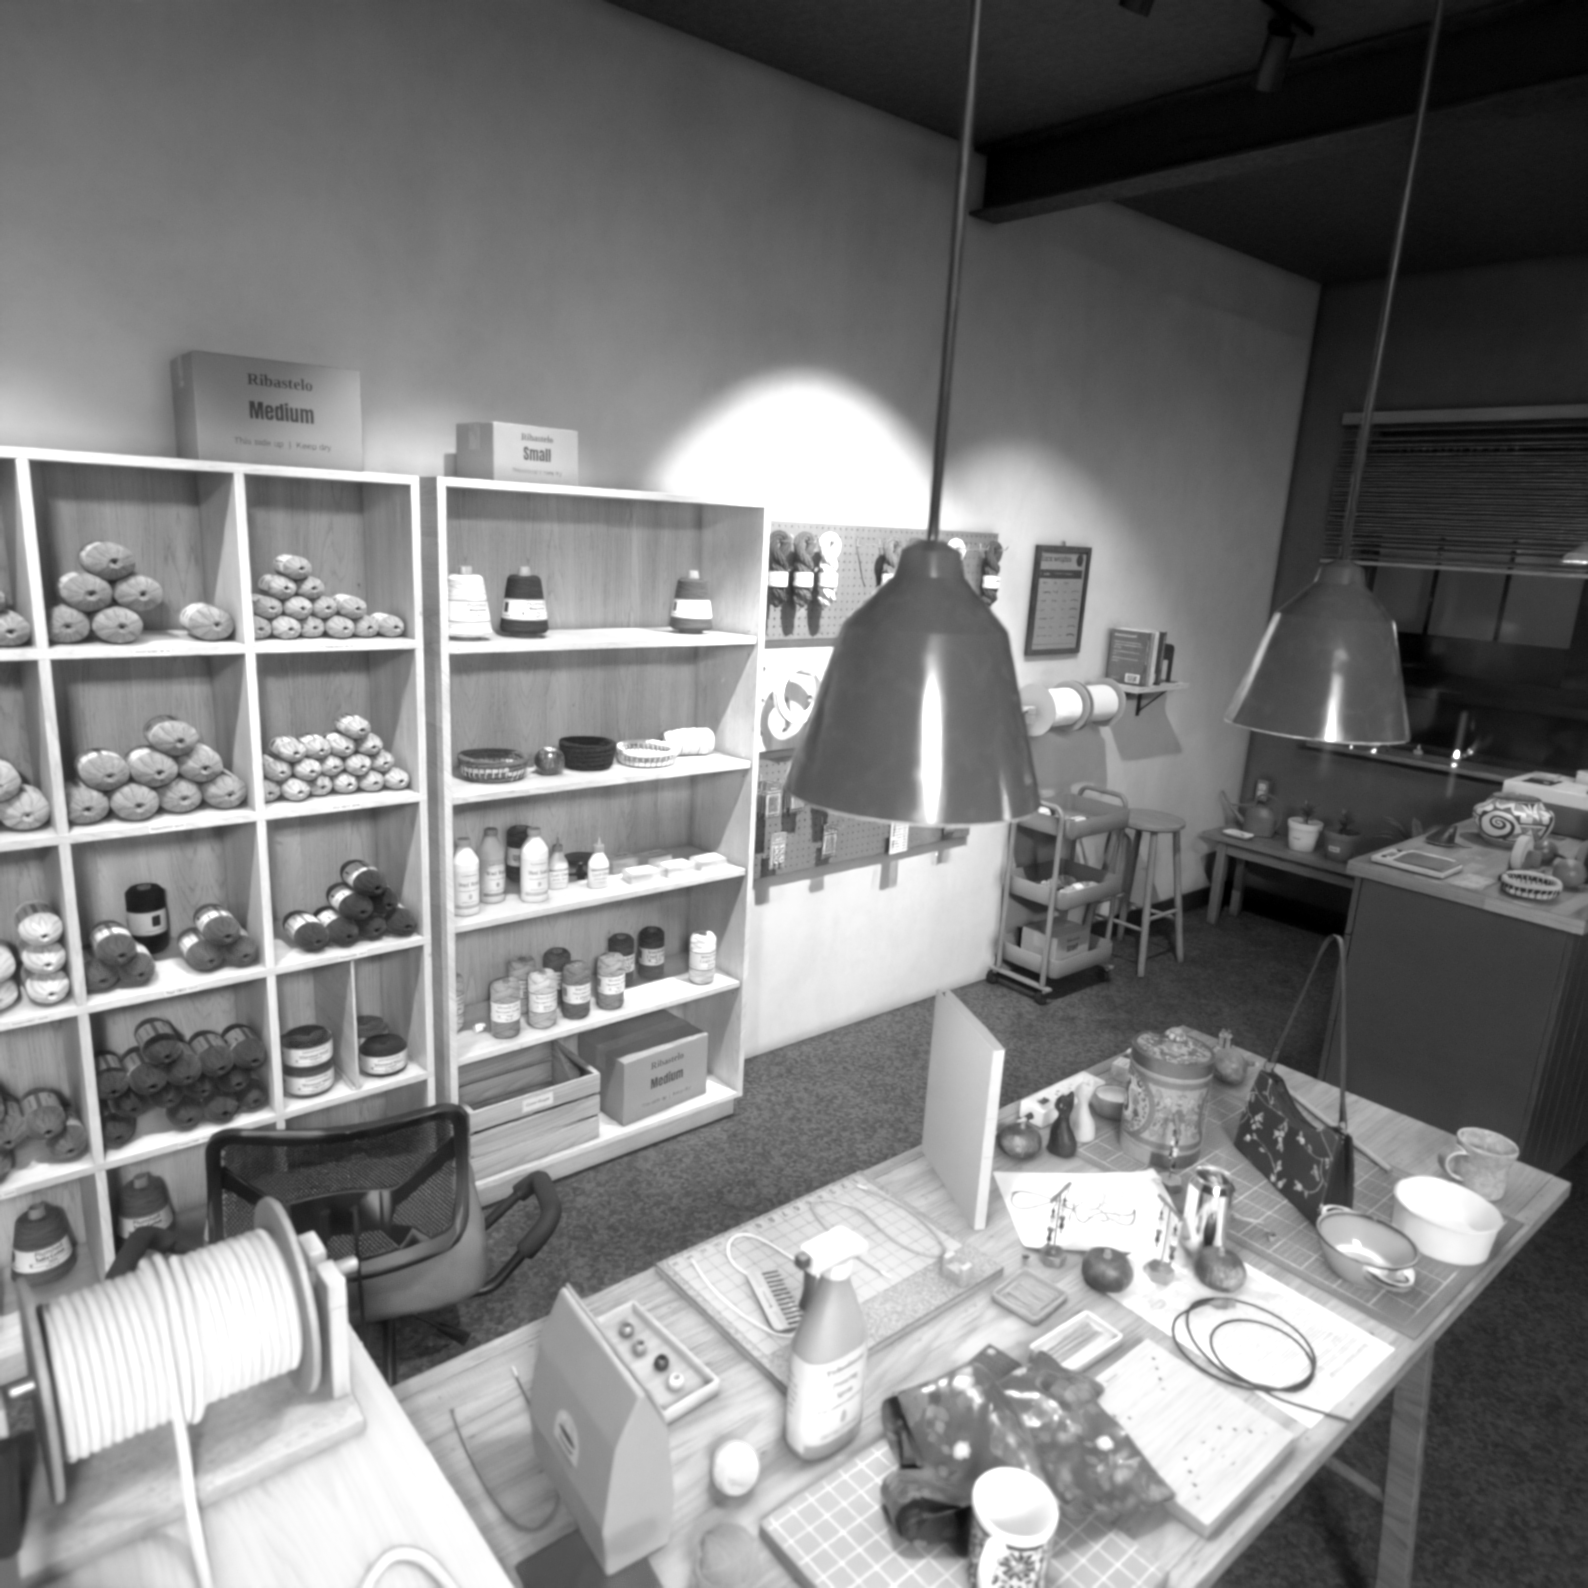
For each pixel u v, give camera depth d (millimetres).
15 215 2070
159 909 2404
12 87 2028
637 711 3196
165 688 2397
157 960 2392
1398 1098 3259
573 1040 3308
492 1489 1225
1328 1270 1675
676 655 3241
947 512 3857
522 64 2601
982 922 4519
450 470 2703
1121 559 4584
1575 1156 3479
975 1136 1720
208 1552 1004
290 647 2267
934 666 1039
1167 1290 1613
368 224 2463
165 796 2225
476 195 2599
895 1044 3978
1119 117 3211
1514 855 3113
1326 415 5174
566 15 2641
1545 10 2444
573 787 2786
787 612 3458
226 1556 1001
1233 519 5080
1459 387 4745
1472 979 3069
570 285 2796
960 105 3223
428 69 2473
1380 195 3815
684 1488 1240
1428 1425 2365
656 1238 2836
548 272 2752
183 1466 1019
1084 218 3977
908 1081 3716
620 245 2858
